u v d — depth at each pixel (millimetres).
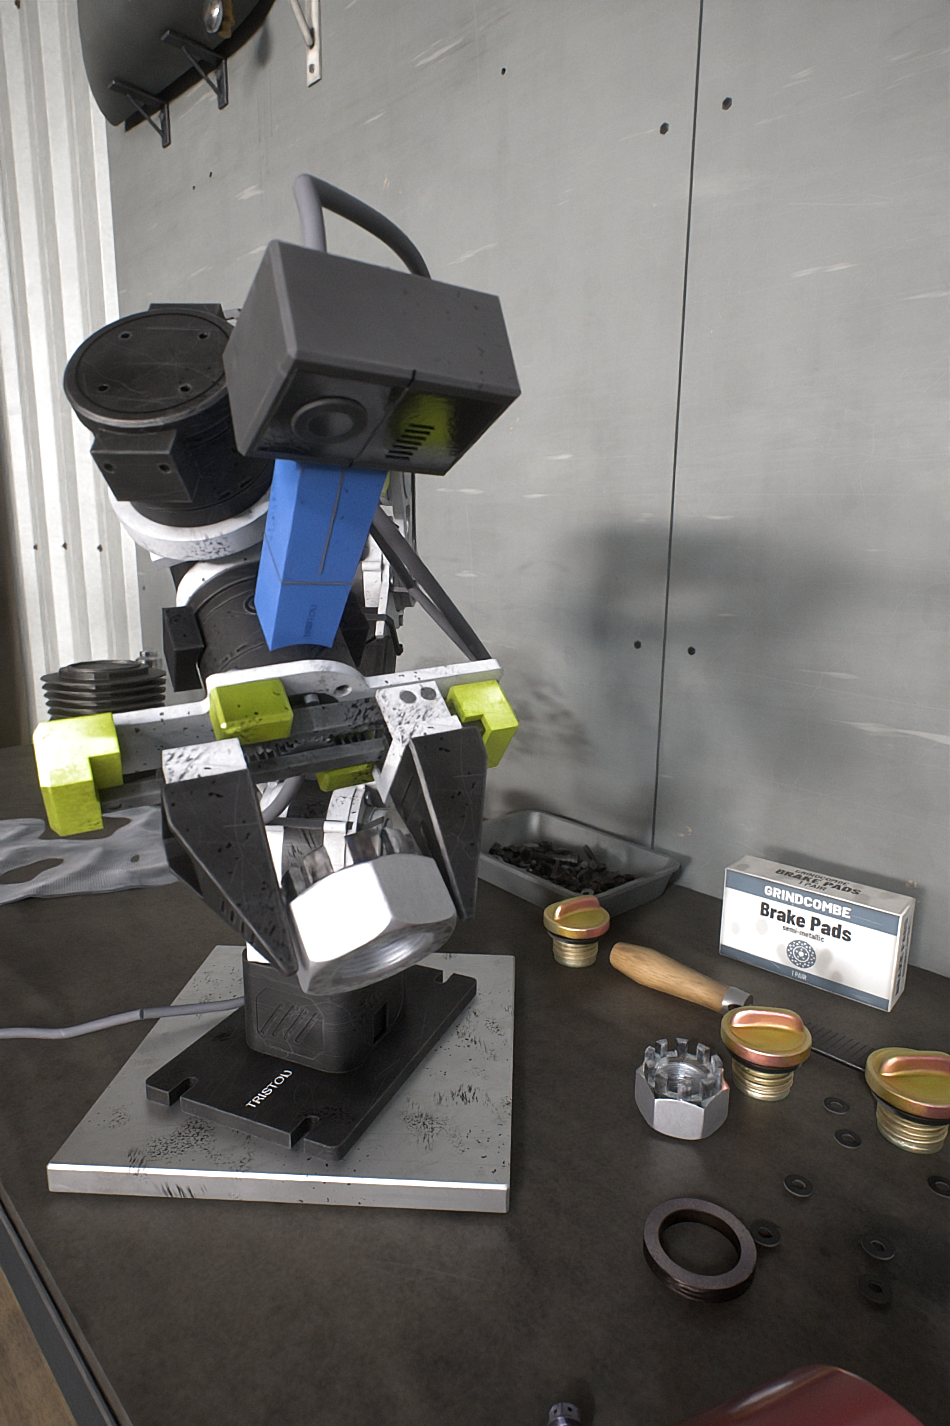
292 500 246
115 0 1087
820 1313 356
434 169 912
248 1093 450
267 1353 334
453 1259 380
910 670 631
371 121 974
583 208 783
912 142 583
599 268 779
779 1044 482
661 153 719
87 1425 332
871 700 654
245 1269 373
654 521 773
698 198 701
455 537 967
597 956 662
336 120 1018
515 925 714
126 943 672
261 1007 481
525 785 939
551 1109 482
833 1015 583
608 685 837
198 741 281
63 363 1824
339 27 992
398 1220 401
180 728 271
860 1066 511
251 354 209
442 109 892
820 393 651
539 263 828
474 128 864
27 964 636
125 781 1105
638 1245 389
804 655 688
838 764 680
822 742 687
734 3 658
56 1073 507
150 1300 357
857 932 593
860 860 677
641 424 769
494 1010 550
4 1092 489
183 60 1181
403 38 919
